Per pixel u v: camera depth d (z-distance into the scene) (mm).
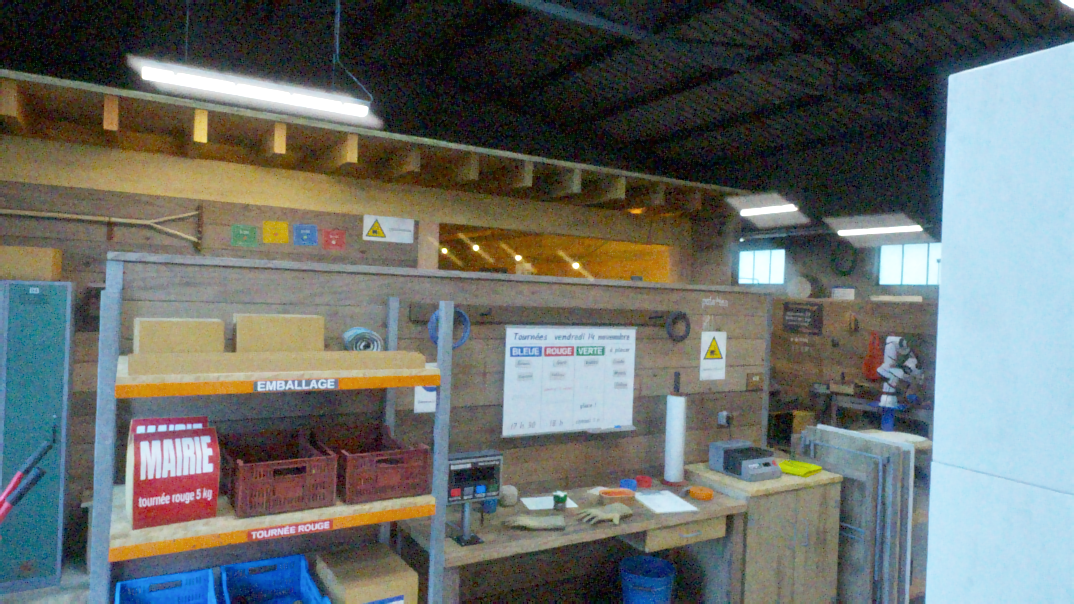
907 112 9182
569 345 3376
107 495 1893
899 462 3634
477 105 12293
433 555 2408
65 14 8059
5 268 3957
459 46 11253
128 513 2024
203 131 4198
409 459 2400
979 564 617
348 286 2847
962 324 637
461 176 5282
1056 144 574
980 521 618
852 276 11448
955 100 650
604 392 3496
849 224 11315
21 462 3908
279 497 2174
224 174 4856
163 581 2439
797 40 8944
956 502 637
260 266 2653
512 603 3295
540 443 3357
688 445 3872
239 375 2061
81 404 4452
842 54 8482
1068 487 559
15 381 3884
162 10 8311
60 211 4368
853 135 11384
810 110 10972
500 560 3256
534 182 6166
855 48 8548
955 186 647
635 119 12825
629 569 3483
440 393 2403
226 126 4621
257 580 2603
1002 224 609
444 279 3071
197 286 2553
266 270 2678
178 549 1987
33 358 3924
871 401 7497
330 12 9054
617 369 3531
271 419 2701
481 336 3173
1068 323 562
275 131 4428
